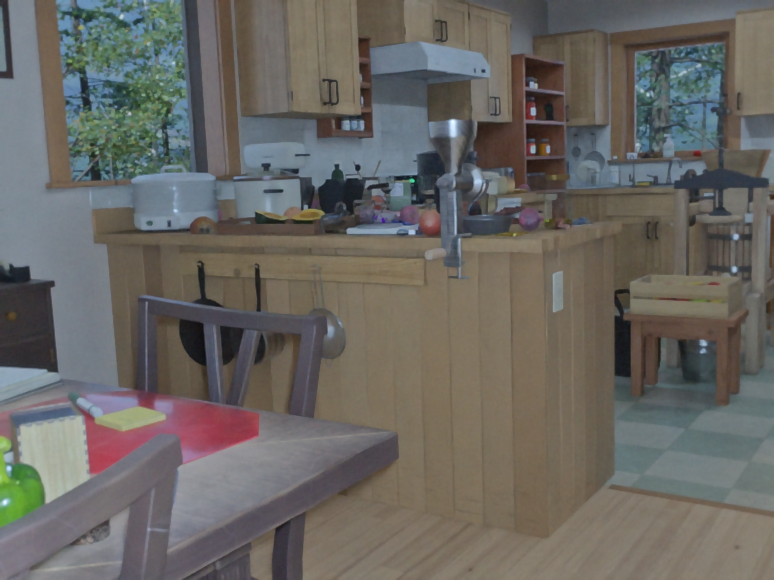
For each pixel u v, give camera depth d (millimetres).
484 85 5584
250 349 1508
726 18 6420
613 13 6872
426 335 2736
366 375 2889
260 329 1482
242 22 4068
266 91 4046
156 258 3374
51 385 1575
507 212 3054
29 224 3232
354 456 1148
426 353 2746
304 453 1157
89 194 3451
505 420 2622
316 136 4647
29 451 985
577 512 2789
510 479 2641
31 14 3200
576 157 7196
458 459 2734
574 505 2778
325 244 2832
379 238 2712
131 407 1415
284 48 3953
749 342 4420
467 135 2482
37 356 2848
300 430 1260
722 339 3871
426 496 2822
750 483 2973
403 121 5365
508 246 2472
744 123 6447
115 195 3551
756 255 4492
